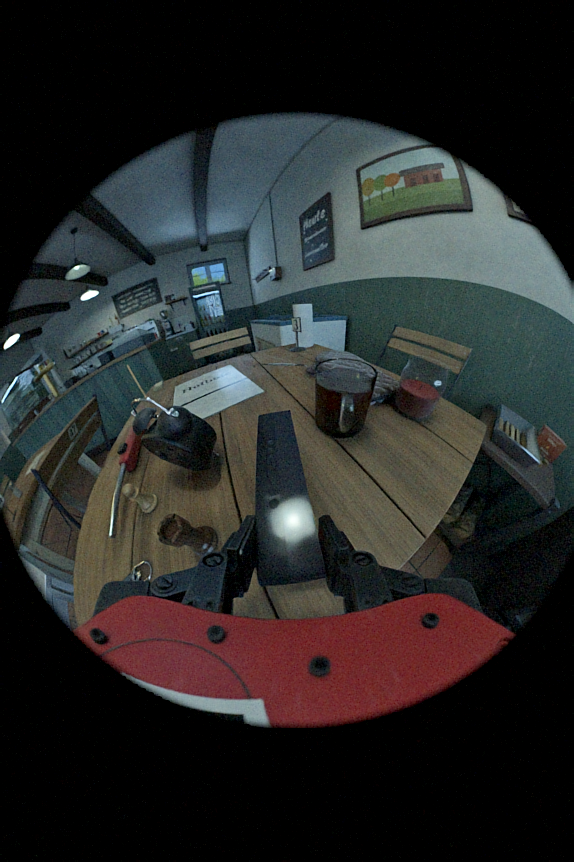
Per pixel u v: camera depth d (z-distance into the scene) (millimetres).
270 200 939
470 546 352
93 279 875
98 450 1169
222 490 162
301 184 557
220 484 168
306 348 600
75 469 956
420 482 144
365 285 799
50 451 118
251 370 450
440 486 135
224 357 3076
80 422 248
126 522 117
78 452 230
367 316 915
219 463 193
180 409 127
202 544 102
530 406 256
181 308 2469
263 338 1315
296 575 60
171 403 346
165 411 115
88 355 1734
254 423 252
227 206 984
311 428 232
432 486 137
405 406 224
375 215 430
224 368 489
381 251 574
